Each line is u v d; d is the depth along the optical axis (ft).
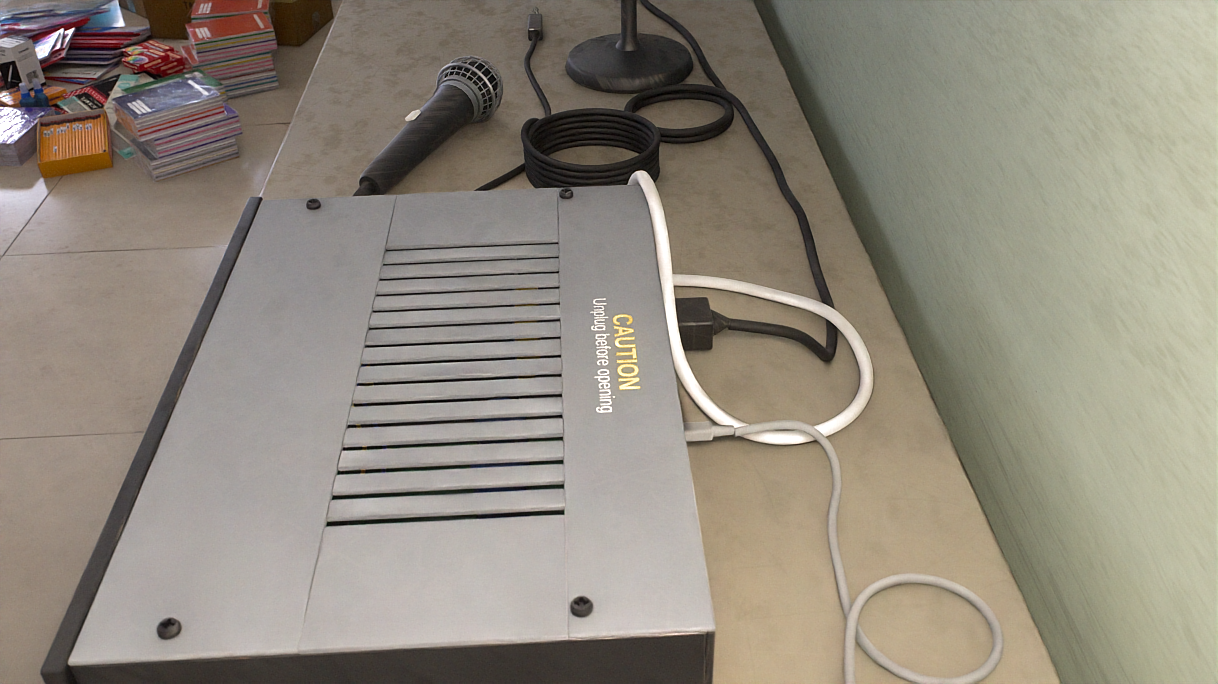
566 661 1.272
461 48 3.521
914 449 1.952
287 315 1.773
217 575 1.330
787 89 3.214
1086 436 1.603
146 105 8.368
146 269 7.510
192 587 1.315
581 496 1.426
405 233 1.974
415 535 1.376
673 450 1.494
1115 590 1.536
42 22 10.624
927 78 2.237
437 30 3.653
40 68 9.829
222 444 1.522
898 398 2.067
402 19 3.743
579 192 2.084
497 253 1.913
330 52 3.515
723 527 1.808
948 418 2.204
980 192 1.975
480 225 1.992
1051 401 1.717
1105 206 1.514
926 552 1.756
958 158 2.079
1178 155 1.326
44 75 10.191
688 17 3.705
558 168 2.653
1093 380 1.573
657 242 1.982
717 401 2.070
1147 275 1.411
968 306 2.062
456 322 1.754
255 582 1.319
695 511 1.400
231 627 1.265
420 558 1.345
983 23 1.925
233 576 1.328
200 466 1.487
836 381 2.111
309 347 1.701
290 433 1.538
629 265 1.873
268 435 1.536
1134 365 1.455
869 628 1.637
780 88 3.221
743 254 2.488
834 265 2.443
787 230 2.569
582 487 1.440
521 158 2.892
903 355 2.173
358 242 1.952
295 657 1.245
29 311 7.126
